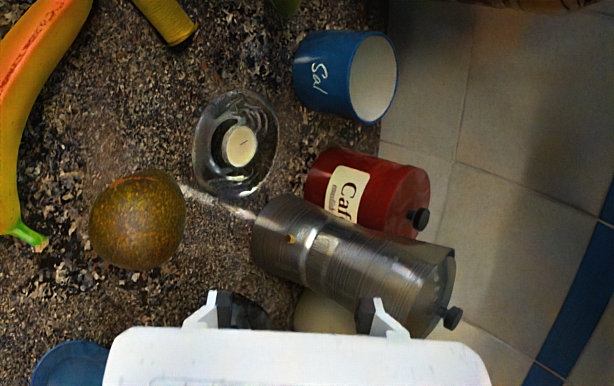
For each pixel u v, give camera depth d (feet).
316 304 1.821
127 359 0.740
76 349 1.287
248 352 0.716
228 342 0.737
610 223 1.004
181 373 0.704
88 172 1.044
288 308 1.890
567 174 1.061
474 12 1.007
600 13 0.679
